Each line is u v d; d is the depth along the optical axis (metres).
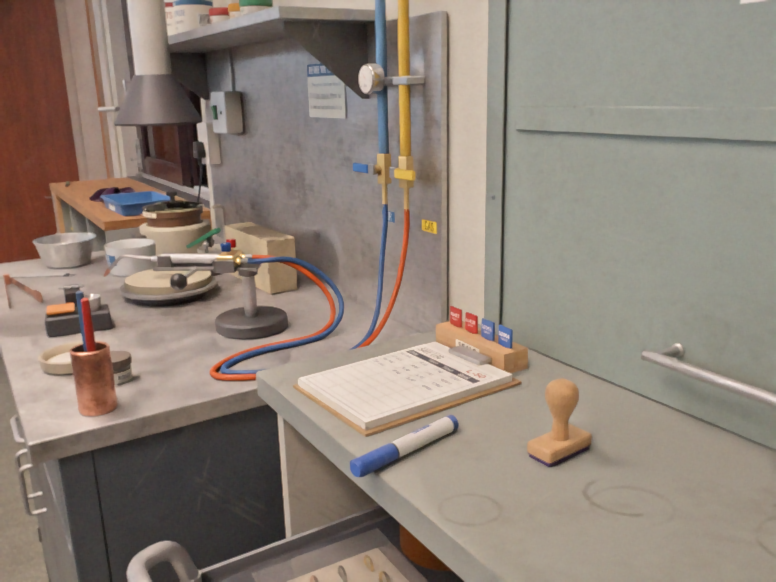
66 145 3.966
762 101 0.636
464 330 0.959
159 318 1.302
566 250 0.871
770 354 0.668
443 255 1.106
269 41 1.519
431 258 1.128
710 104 0.679
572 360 0.893
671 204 0.734
